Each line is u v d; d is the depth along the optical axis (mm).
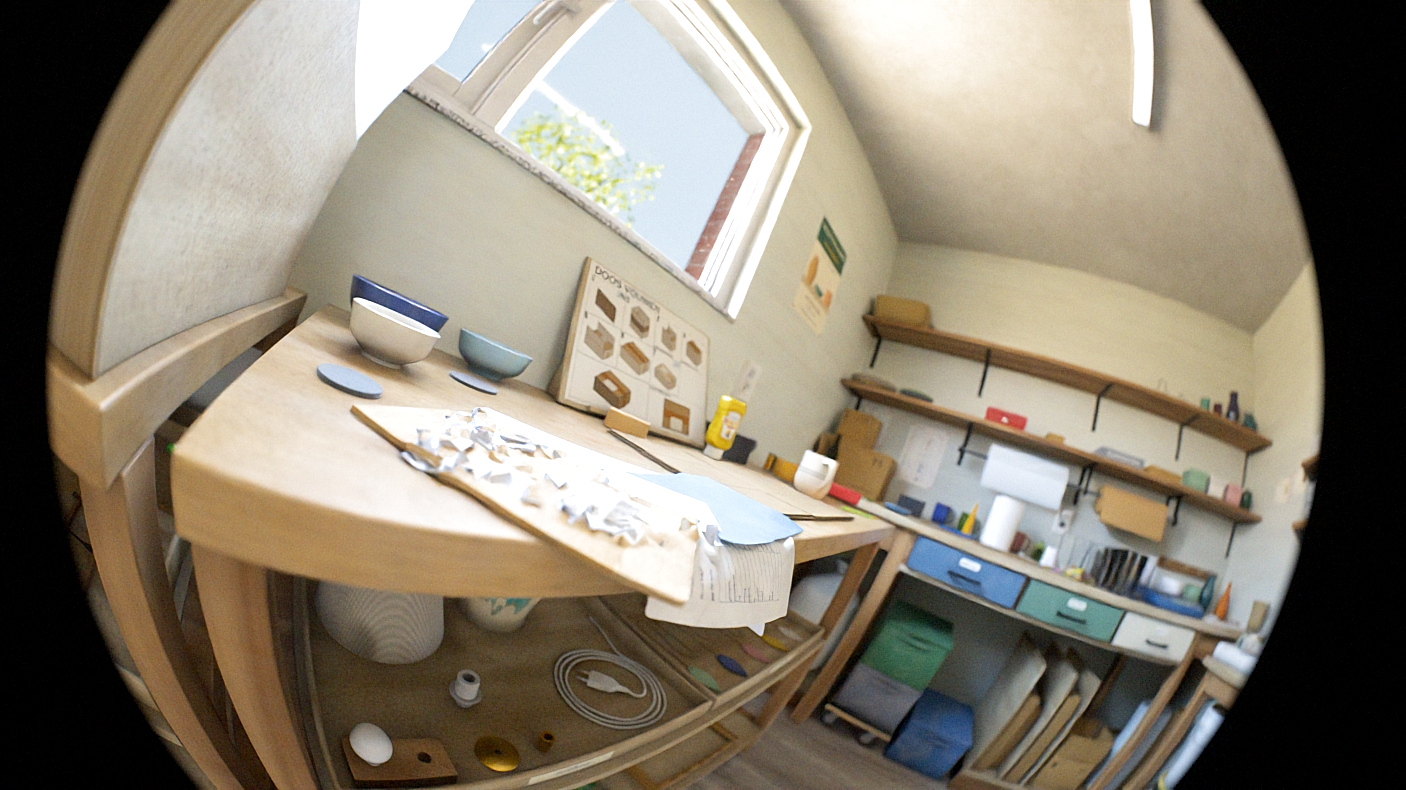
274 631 86
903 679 969
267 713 60
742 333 1208
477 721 291
